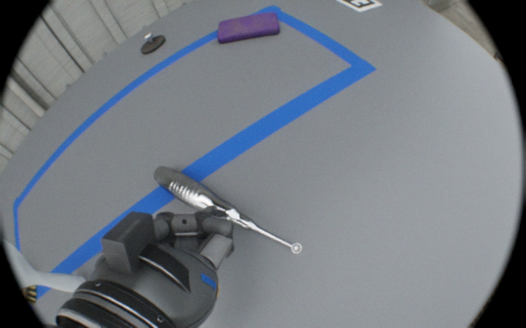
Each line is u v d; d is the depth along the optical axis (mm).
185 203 246
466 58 298
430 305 171
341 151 263
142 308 73
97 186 302
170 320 84
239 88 327
